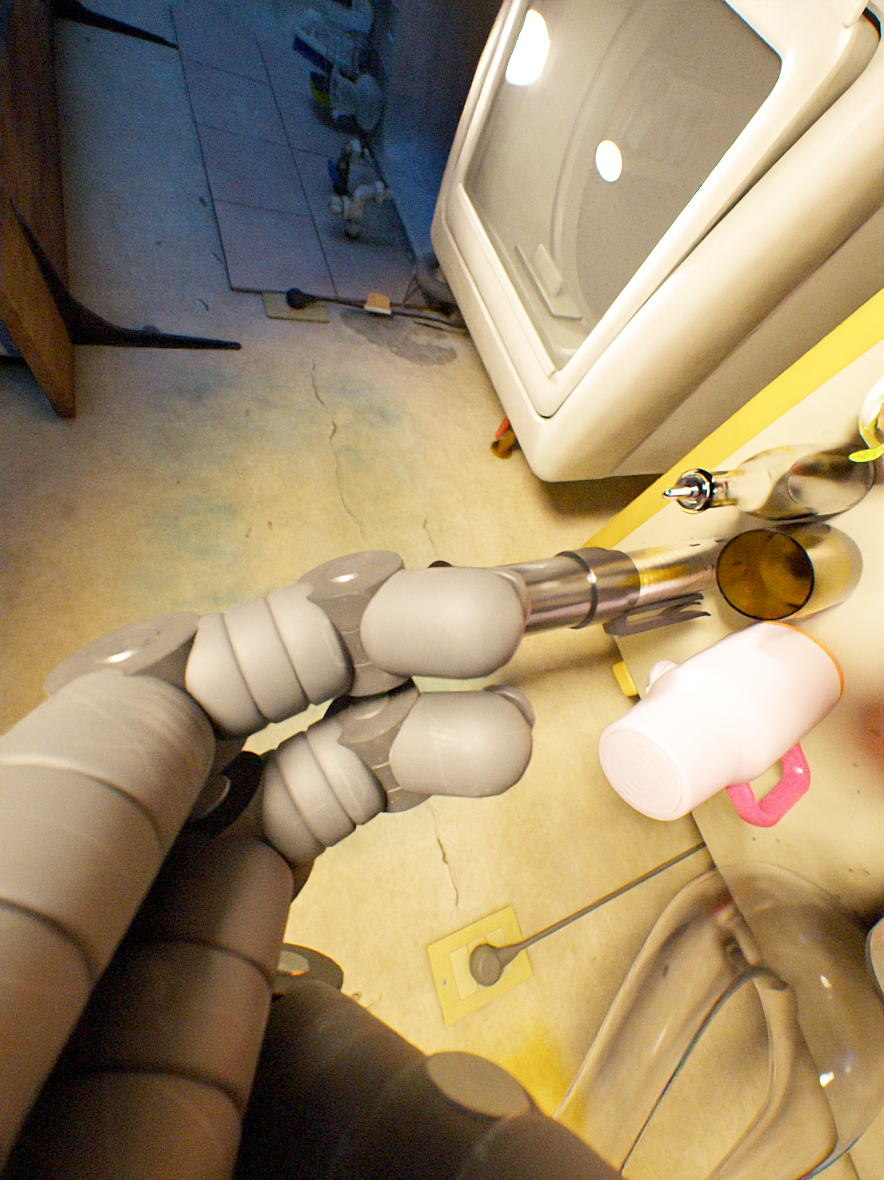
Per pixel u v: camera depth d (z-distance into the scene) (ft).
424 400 2.990
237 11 4.374
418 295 3.387
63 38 3.391
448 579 0.232
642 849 2.164
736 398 1.947
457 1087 0.173
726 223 1.280
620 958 1.934
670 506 1.754
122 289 2.614
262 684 0.228
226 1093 0.165
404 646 0.234
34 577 1.860
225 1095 0.165
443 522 2.618
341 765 0.257
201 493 2.239
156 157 3.175
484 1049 1.666
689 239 1.342
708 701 1.119
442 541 2.561
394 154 3.874
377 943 1.697
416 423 2.880
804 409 1.311
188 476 2.256
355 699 0.292
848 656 1.302
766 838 1.603
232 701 0.224
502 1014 1.725
